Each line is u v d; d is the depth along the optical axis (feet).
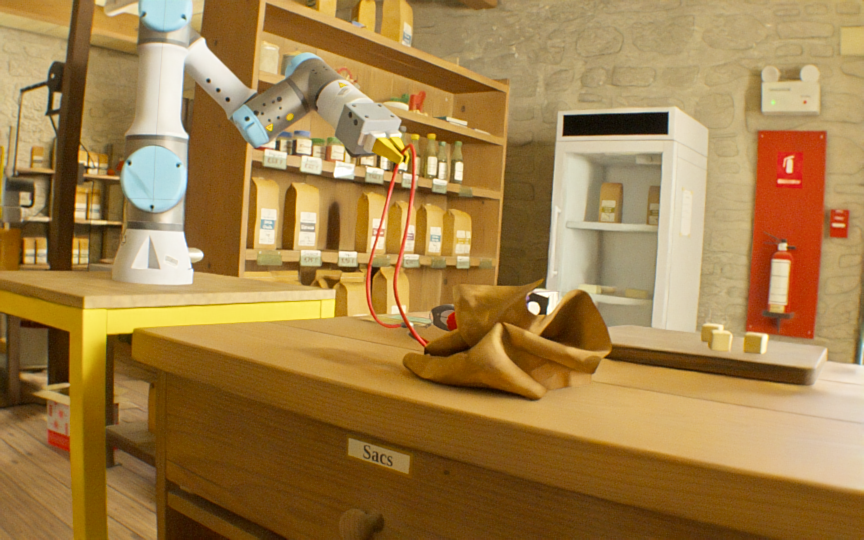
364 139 3.089
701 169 11.316
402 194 11.022
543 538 1.693
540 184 13.806
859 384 2.350
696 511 1.371
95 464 2.714
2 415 11.134
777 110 10.753
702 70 11.836
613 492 1.484
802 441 1.536
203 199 7.779
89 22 12.041
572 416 1.729
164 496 2.711
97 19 17.009
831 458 1.393
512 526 1.747
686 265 10.961
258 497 2.346
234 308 3.319
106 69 21.593
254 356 2.268
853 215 10.301
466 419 1.719
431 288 11.791
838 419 1.780
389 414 1.867
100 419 2.729
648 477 1.437
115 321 2.776
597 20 13.055
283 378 2.120
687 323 11.249
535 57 13.842
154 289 3.149
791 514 1.253
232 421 2.429
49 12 15.941
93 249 21.832
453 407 1.759
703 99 11.827
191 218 7.916
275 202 7.794
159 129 3.097
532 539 1.712
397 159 3.054
